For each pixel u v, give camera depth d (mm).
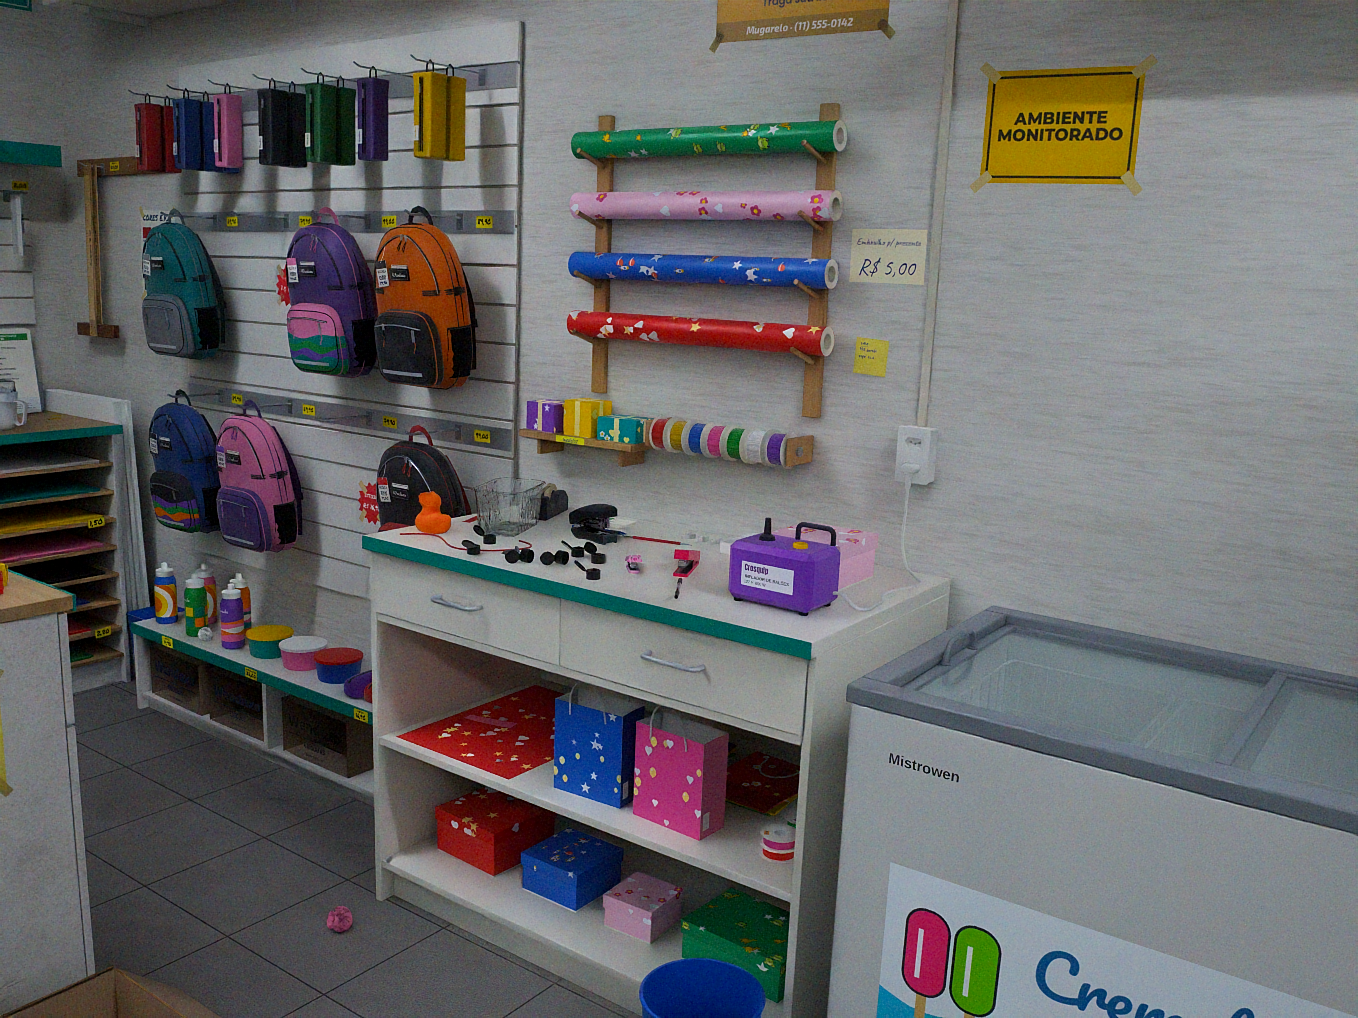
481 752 2665
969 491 2408
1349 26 1899
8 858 2049
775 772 2583
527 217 2998
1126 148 2134
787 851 2210
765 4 2520
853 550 2329
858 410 2529
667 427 2715
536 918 2566
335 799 3336
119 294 4171
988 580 2410
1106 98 2141
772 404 2652
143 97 3922
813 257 2520
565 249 2940
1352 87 1910
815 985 2203
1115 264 2176
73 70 4158
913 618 2315
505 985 2498
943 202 2344
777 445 2542
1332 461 2009
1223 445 2110
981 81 2273
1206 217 2072
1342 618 2033
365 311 3170
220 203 3710
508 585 2403
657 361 2822
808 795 2053
